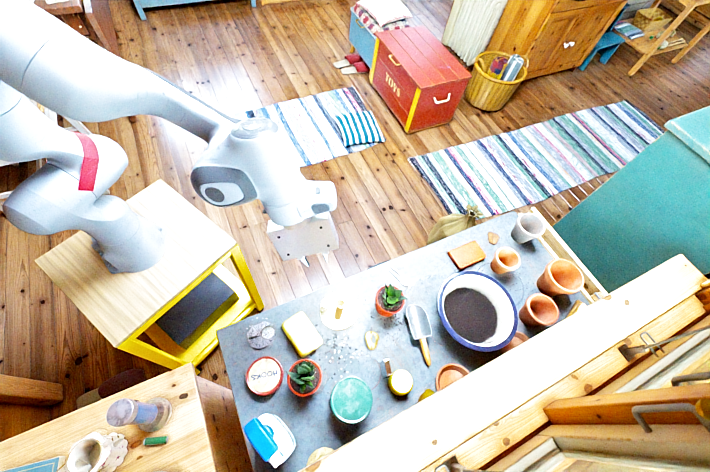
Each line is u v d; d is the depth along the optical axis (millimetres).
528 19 2440
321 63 2719
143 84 503
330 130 2330
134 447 748
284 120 2331
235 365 784
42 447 731
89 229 774
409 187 2149
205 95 2382
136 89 494
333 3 3227
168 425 776
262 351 806
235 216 1902
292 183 551
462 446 652
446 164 2283
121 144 2077
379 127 2407
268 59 2672
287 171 531
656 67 3266
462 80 2147
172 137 2150
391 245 1914
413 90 2136
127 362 1466
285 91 2496
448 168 2265
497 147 2425
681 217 991
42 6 1506
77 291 930
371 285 923
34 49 404
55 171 674
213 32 2777
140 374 1421
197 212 1099
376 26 2370
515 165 2350
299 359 805
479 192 2185
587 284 1156
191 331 1326
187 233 1057
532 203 2190
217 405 999
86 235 1017
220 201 546
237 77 2519
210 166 519
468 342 801
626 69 3186
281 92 2486
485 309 909
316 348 811
